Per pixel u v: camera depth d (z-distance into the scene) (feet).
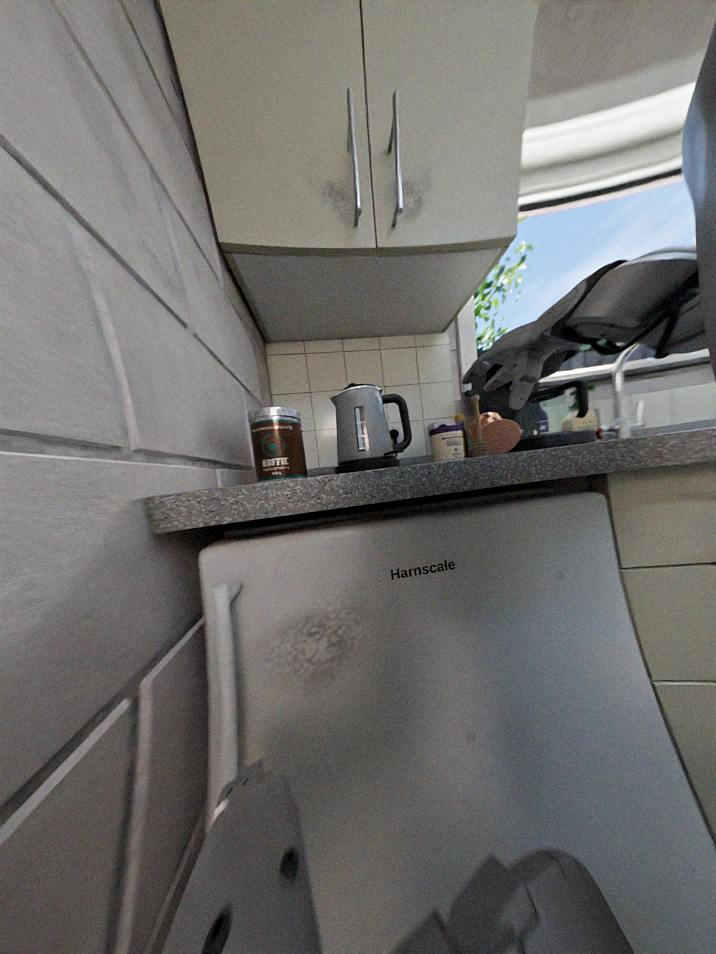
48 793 0.541
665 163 3.495
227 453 1.348
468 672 0.943
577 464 0.906
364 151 1.764
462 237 1.855
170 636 0.794
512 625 0.966
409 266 1.960
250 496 0.763
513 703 0.964
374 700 0.898
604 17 3.109
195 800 0.915
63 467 0.559
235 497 0.758
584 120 3.062
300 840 0.296
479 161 1.862
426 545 0.923
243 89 1.676
